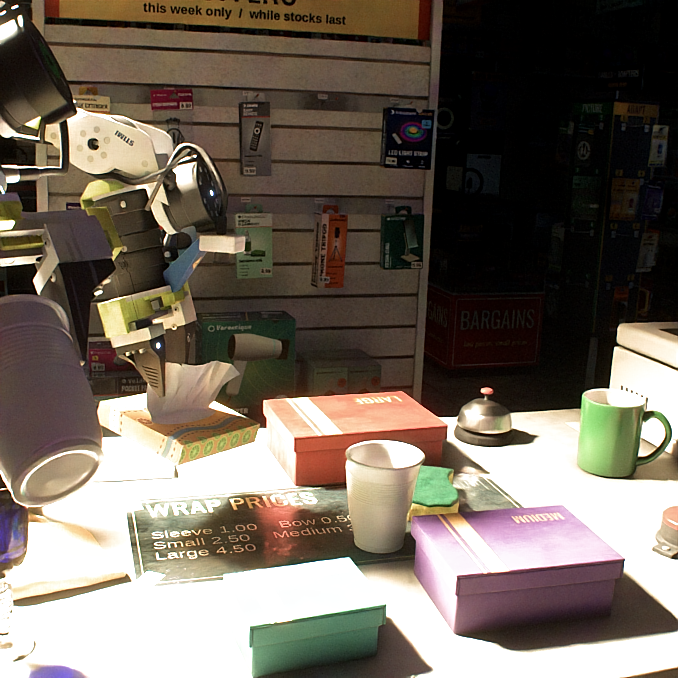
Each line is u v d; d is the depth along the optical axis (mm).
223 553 852
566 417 1316
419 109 2429
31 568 755
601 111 3658
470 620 722
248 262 2393
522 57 7876
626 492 1035
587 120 3742
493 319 4901
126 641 696
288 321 2383
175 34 2340
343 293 2643
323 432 1023
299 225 2557
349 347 2687
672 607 774
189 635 709
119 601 756
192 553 849
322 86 2484
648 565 853
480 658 690
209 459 1098
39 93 517
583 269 3832
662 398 1169
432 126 2450
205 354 2334
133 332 799
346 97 2507
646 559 865
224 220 828
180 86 2386
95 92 2201
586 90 8129
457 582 706
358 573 723
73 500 960
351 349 2616
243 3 2384
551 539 774
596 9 6021
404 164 2454
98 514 928
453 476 1069
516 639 718
